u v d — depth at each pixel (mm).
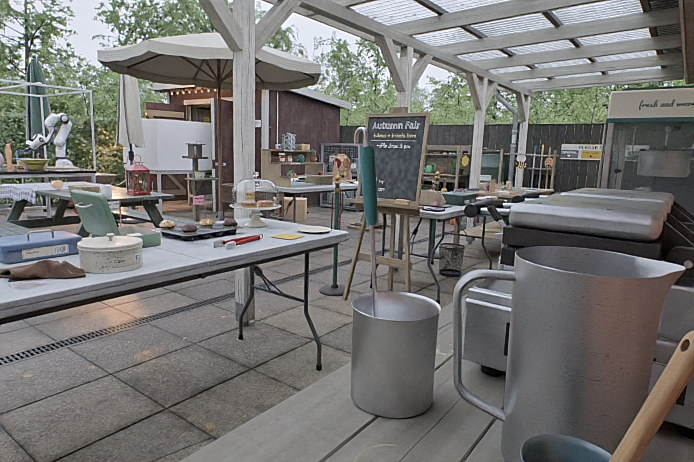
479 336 621
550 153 7576
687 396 488
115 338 2792
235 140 2843
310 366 2511
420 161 3263
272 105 8322
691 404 487
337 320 3209
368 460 456
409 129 3330
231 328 3004
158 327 2986
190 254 1825
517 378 431
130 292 1542
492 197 4423
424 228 7319
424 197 3791
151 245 1932
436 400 571
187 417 2000
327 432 499
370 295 601
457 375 460
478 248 5871
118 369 2408
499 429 515
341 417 528
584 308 376
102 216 1791
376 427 511
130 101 6710
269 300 3587
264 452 463
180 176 9614
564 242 560
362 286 4042
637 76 6432
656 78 6323
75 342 2747
